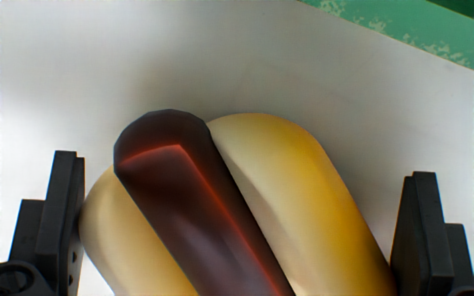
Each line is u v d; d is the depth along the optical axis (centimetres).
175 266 31.4
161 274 31.1
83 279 36.3
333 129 33.2
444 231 30.1
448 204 33.9
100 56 33.0
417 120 32.8
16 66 33.4
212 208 29.5
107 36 32.7
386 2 23.4
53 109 33.9
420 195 31.1
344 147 33.4
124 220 30.2
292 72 32.6
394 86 32.4
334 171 30.6
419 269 29.3
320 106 32.9
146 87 33.2
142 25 32.4
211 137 29.7
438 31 23.5
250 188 29.1
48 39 32.9
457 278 30.0
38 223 30.7
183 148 28.6
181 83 33.1
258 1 31.8
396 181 33.7
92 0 32.3
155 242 30.9
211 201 29.4
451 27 23.5
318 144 30.5
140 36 32.6
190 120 29.1
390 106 32.7
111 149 34.2
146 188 28.9
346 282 30.6
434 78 32.2
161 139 28.5
